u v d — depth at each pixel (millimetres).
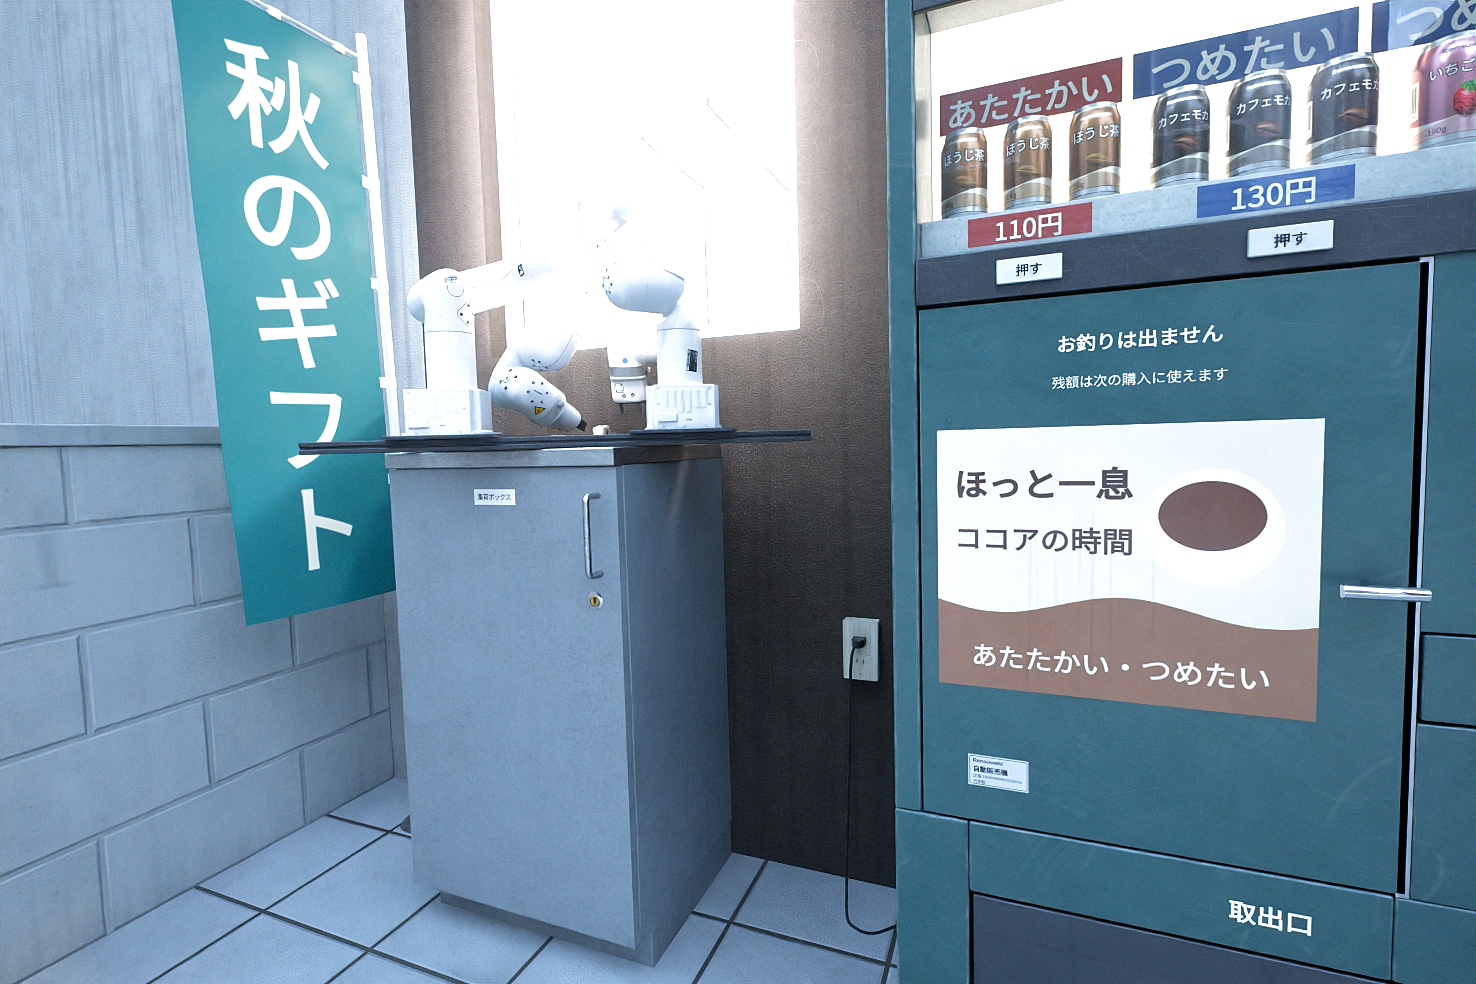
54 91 2326
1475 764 578
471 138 1664
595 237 1163
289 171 1376
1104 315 659
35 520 1220
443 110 1691
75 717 1272
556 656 1154
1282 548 618
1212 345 628
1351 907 618
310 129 1417
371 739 1855
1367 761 606
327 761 1737
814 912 1325
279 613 1357
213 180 1247
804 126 1349
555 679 1158
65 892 1258
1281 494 615
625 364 1380
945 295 710
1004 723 722
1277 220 600
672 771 1257
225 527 1513
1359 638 602
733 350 1440
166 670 1408
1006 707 720
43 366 2476
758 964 1197
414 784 1306
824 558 1396
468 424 1104
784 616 1439
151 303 2202
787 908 1339
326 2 1815
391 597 1881
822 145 1338
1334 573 605
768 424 1422
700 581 1369
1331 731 614
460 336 1142
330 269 1454
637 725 1141
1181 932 672
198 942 1290
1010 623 712
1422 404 574
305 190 1405
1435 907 595
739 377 1440
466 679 1236
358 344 1519
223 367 1258
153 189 2156
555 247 1251
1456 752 582
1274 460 615
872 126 1299
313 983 1182
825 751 1425
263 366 1327
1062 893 711
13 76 2416
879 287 1315
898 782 770
